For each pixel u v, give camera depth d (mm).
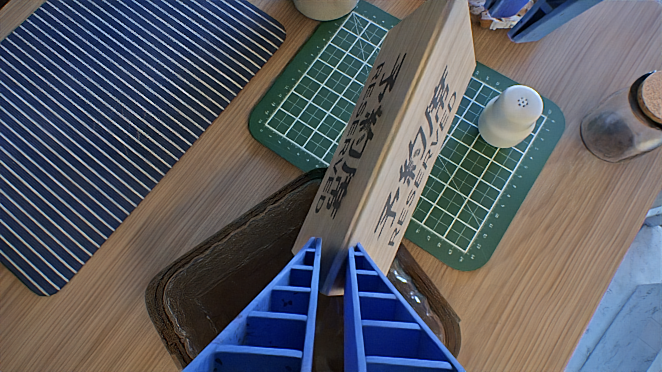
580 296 415
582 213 437
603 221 434
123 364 413
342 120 472
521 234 433
